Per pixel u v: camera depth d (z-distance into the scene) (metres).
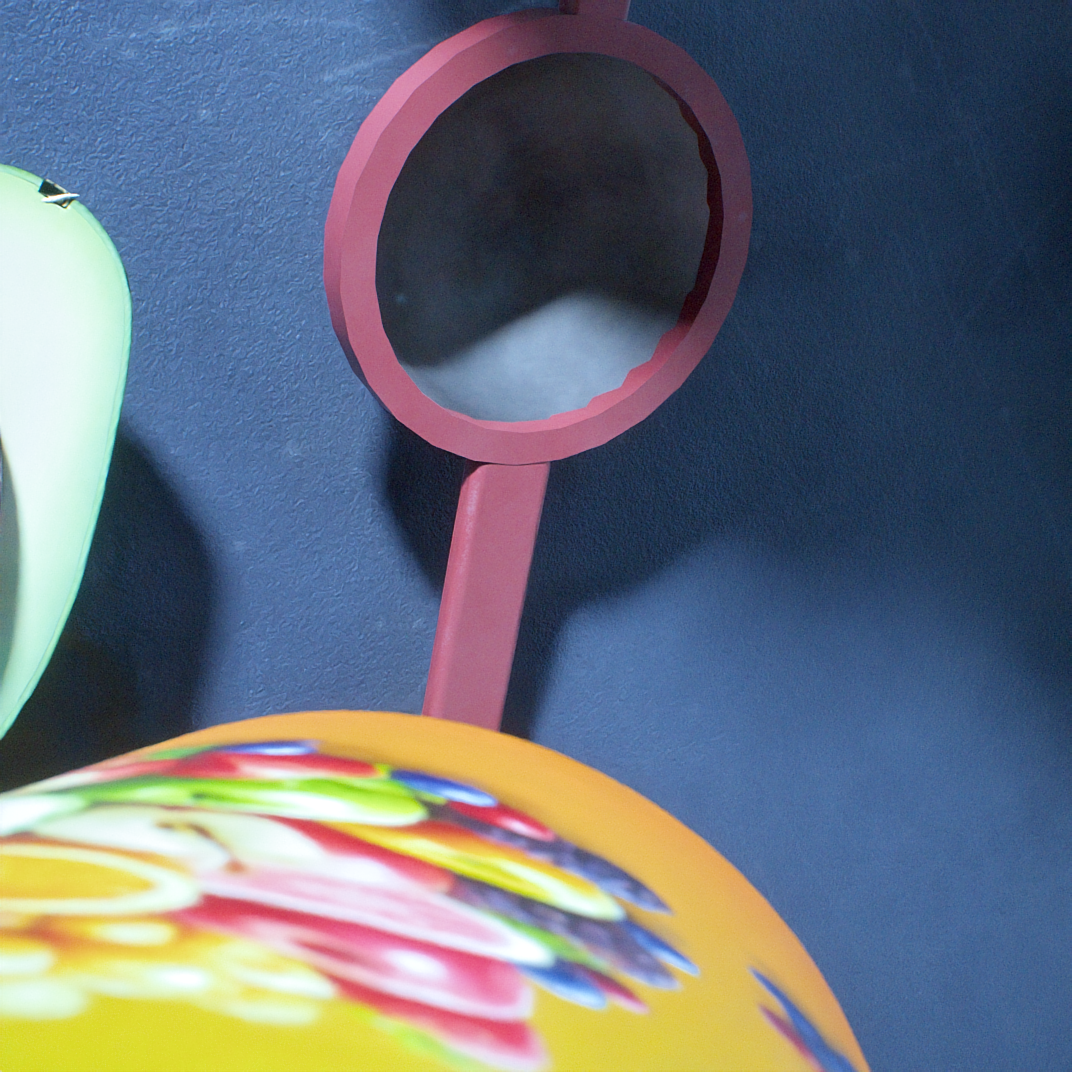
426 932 0.057
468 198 0.345
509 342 0.348
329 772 0.082
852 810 0.423
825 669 0.412
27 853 0.058
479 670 0.345
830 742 0.416
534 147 0.345
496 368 0.345
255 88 0.325
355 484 0.348
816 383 0.397
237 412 0.334
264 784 0.077
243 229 0.329
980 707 0.437
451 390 0.333
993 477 0.427
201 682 0.339
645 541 0.382
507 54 0.297
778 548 0.400
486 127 0.339
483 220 0.348
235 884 0.056
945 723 0.433
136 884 0.054
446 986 0.052
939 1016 0.448
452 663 0.341
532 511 0.336
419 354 0.337
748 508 0.394
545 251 0.351
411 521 0.355
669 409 0.380
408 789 0.082
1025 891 0.456
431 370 0.335
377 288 0.331
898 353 0.407
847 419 0.403
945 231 0.408
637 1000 0.061
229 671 0.341
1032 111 0.415
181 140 0.320
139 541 0.329
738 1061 0.063
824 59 0.385
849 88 0.389
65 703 0.327
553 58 0.325
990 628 0.435
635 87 0.324
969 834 0.443
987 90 0.408
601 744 0.385
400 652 0.358
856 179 0.394
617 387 0.339
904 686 0.424
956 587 0.427
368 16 0.334
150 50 0.315
